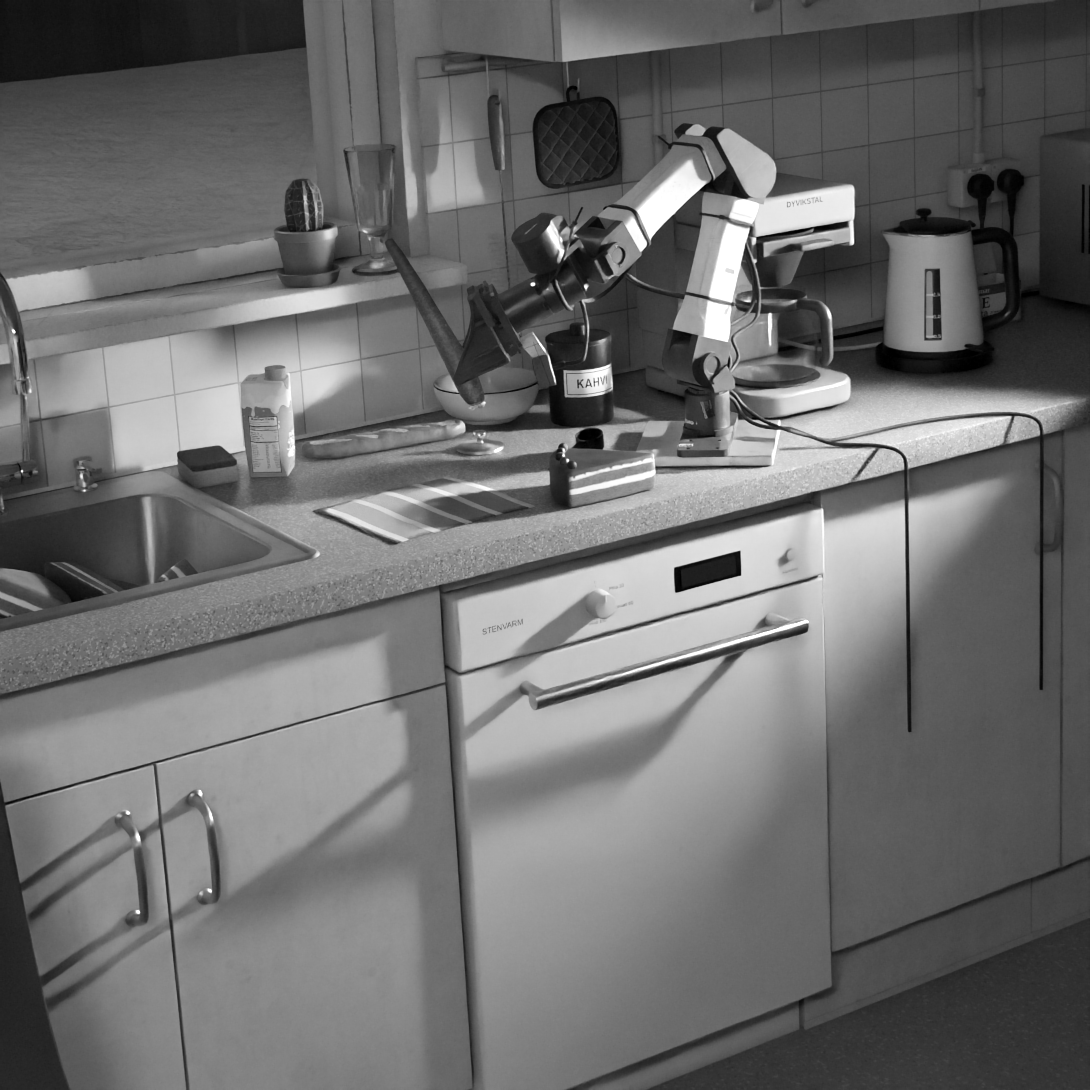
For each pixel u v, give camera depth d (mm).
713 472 3140
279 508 3090
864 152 3893
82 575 3035
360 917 2949
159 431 3305
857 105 3866
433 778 2968
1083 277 3938
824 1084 3341
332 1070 2971
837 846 3367
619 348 3703
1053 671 3538
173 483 3226
